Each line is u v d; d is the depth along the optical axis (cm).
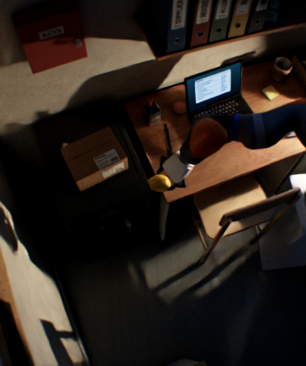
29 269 158.1
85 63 160.1
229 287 228.5
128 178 168.6
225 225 161.8
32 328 126.1
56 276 216.9
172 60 182.1
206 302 224.2
